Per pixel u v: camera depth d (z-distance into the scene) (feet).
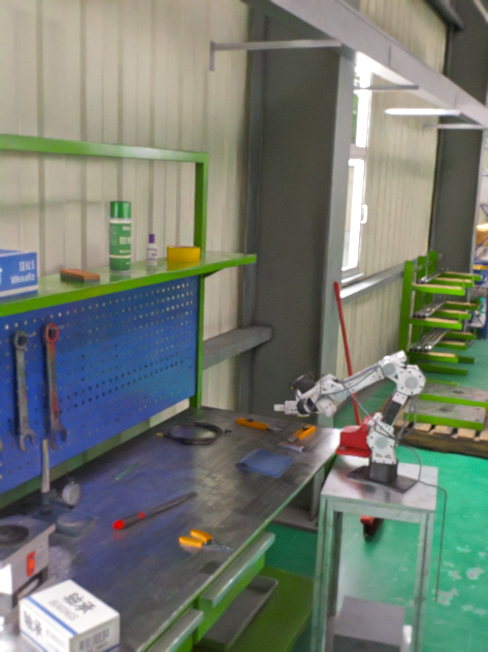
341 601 10.714
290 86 12.282
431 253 25.146
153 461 8.414
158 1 9.577
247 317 13.015
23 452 7.174
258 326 13.146
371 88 14.547
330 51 11.924
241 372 13.055
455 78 26.947
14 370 6.923
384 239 21.897
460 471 15.732
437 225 28.044
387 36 12.003
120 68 9.046
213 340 11.899
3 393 6.824
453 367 23.760
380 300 22.351
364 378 8.028
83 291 6.478
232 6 11.445
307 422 13.141
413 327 23.943
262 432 9.507
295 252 12.717
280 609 9.300
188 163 10.874
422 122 24.755
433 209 28.011
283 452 8.847
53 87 8.027
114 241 7.446
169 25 9.955
